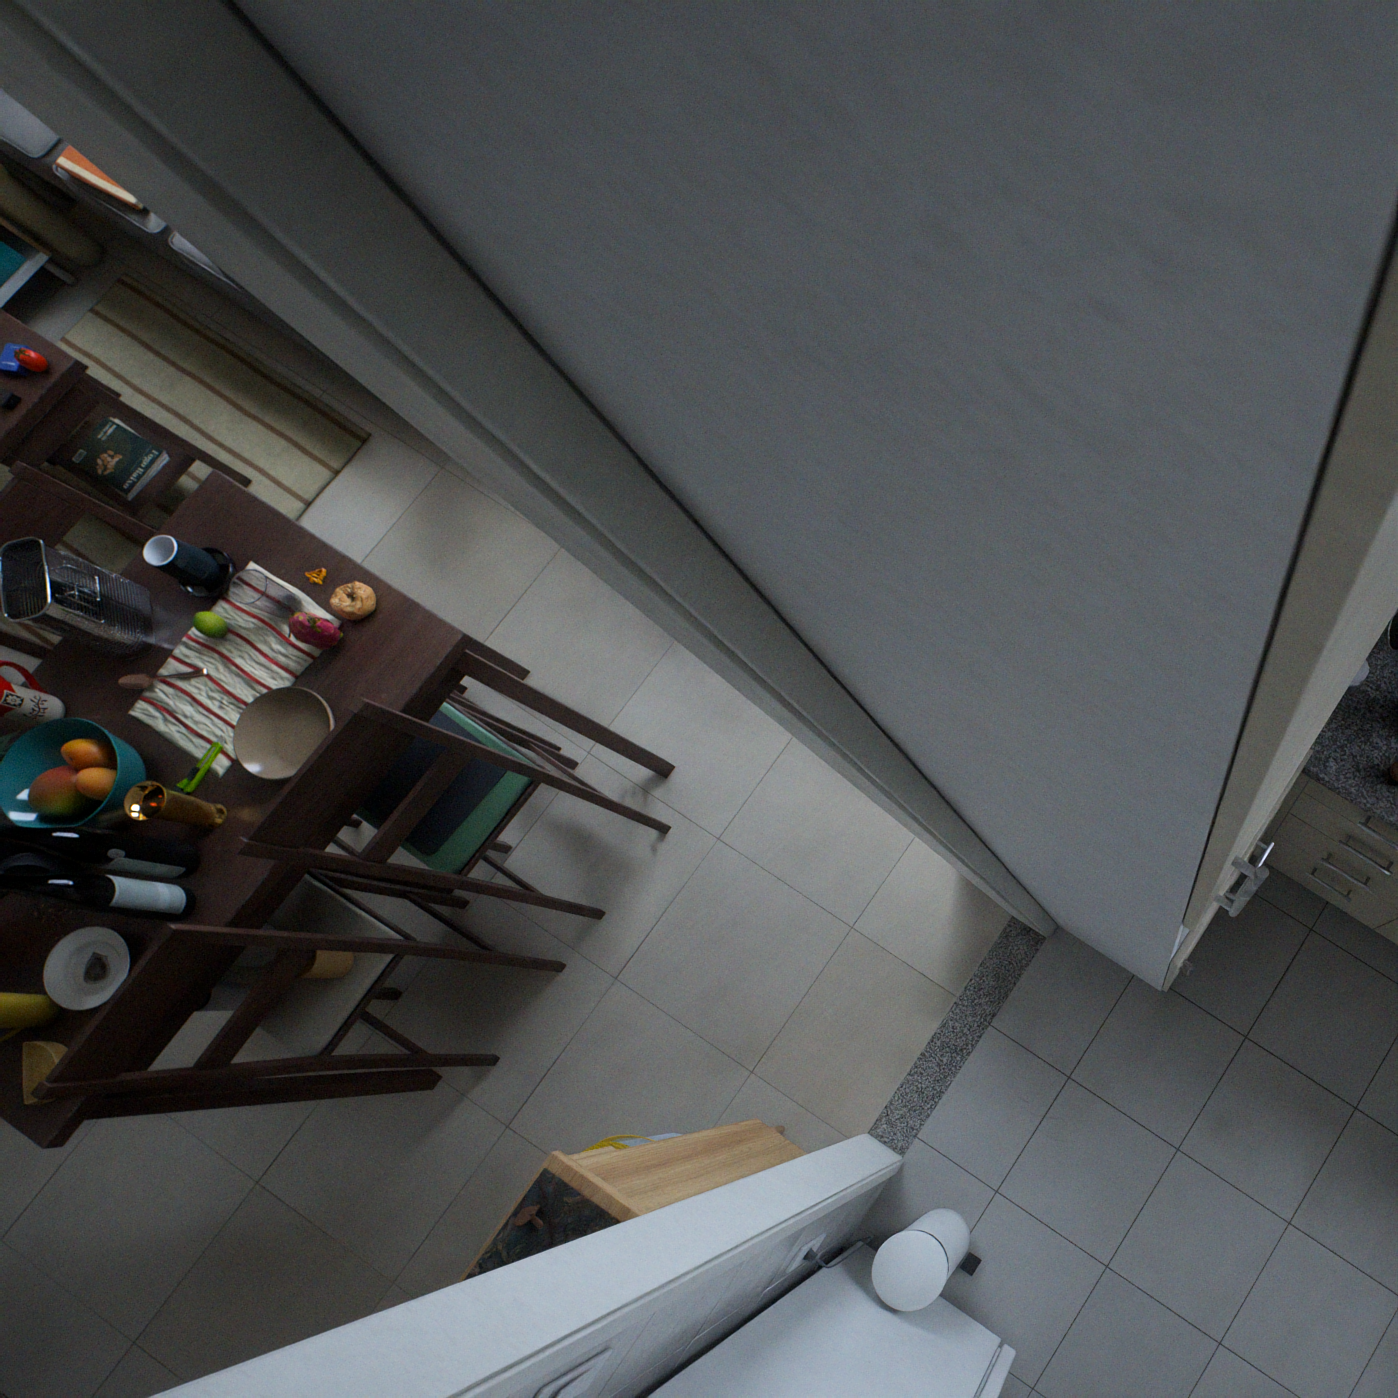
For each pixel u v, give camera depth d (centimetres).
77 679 149.9
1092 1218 210.3
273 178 24.5
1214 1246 209.6
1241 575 18.5
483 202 24.3
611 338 28.0
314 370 244.6
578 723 190.0
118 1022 130.0
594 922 220.6
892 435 22.3
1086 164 11.5
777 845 224.2
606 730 198.4
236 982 172.7
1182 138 10.4
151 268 249.2
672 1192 146.7
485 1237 208.3
